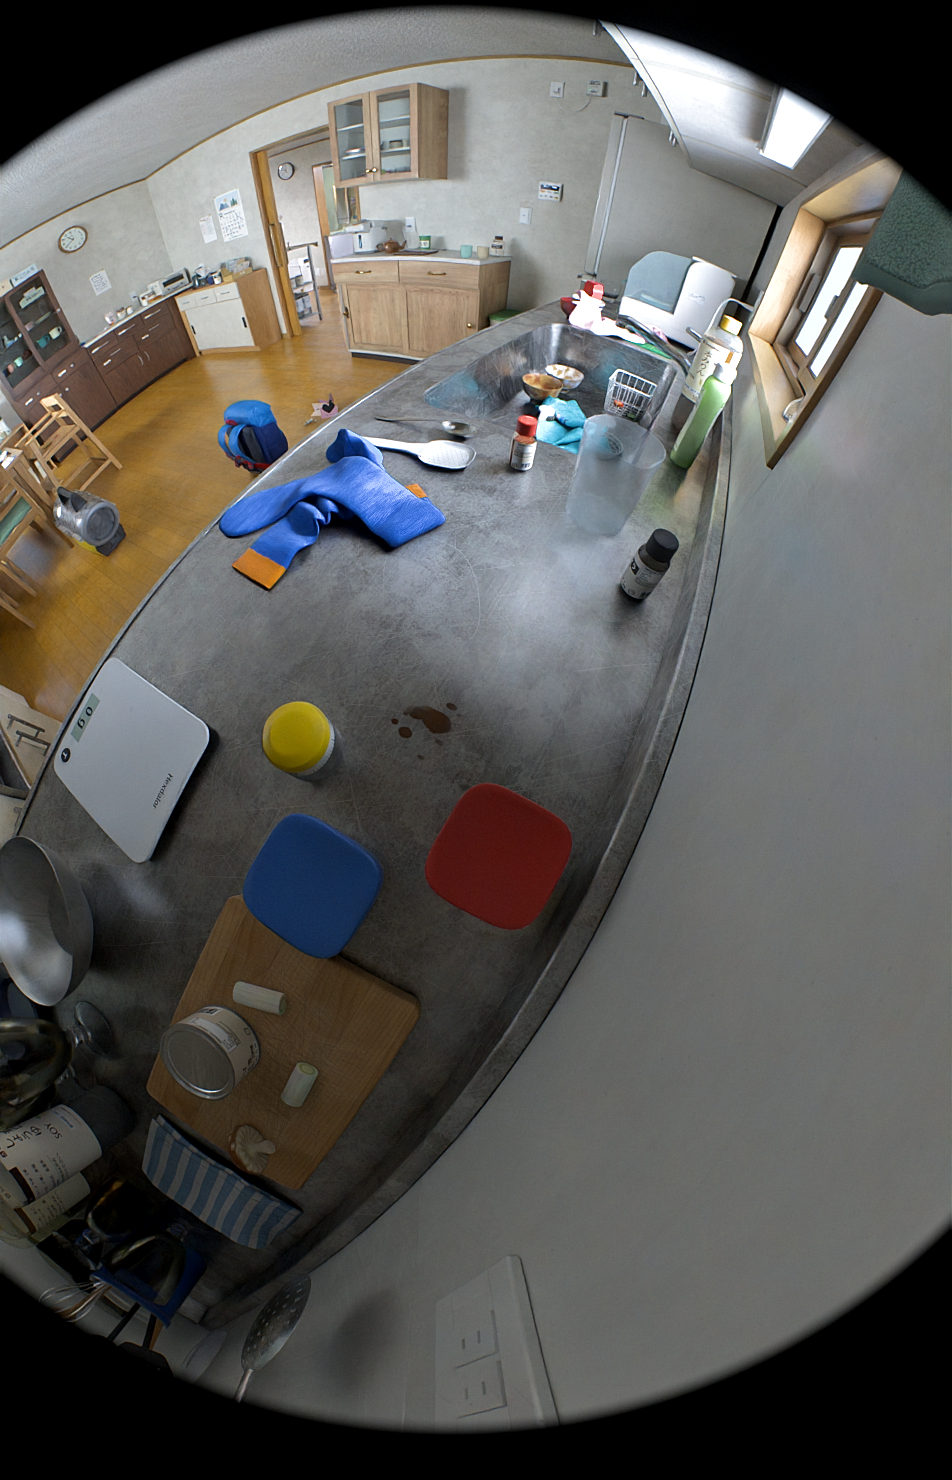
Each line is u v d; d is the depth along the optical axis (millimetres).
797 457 231
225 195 875
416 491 468
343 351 2210
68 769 334
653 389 814
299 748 305
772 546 255
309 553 443
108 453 1653
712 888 170
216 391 2086
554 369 870
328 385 1991
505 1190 120
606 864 287
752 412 406
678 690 334
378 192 984
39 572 1542
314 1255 135
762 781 172
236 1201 176
